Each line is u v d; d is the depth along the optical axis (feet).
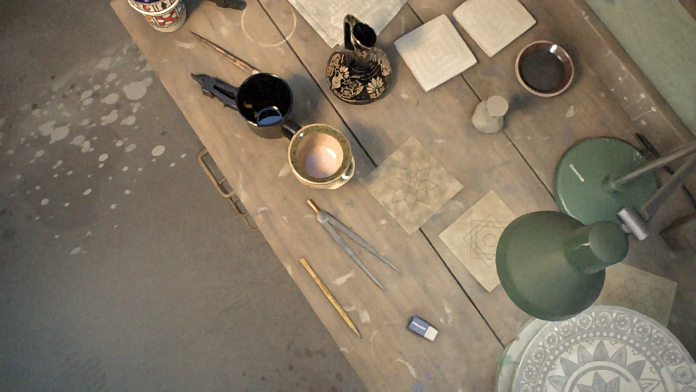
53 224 5.541
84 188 5.614
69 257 5.491
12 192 5.582
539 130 3.184
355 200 3.077
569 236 1.950
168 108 5.788
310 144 2.943
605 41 3.044
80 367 5.317
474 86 3.217
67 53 5.854
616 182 2.955
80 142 5.684
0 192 5.578
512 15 3.259
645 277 3.057
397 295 2.996
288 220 3.045
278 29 3.256
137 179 5.648
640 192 3.061
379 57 3.014
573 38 3.238
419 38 3.214
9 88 5.767
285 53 3.212
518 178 3.131
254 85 2.917
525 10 3.268
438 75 3.179
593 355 2.560
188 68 3.177
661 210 3.127
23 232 5.513
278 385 5.350
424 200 3.088
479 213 3.086
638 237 1.839
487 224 3.077
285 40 3.231
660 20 2.729
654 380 2.546
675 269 3.072
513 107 3.203
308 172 2.939
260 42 3.219
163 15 3.006
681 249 3.092
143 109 5.777
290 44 3.226
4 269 5.450
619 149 3.108
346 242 3.036
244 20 3.239
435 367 2.937
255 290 5.497
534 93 3.113
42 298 5.415
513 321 2.993
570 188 3.059
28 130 5.697
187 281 5.490
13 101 5.744
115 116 5.743
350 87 3.030
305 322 5.461
